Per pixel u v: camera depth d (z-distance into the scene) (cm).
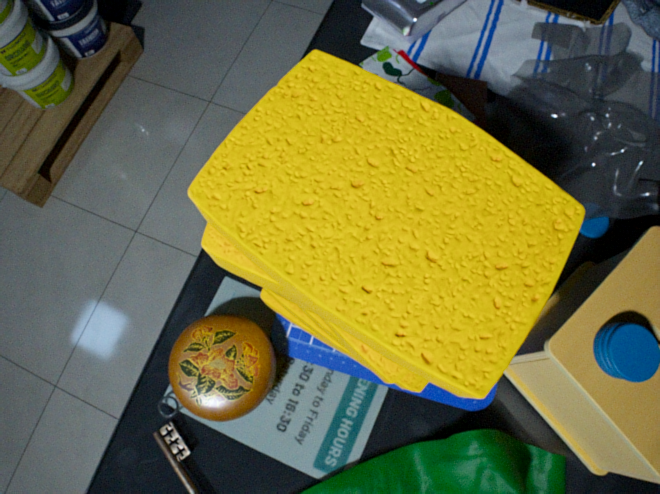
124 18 188.2
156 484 42.4
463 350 19.5
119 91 179.0
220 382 40.1
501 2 60.7
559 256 20.8
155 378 45.7
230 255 24.9
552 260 20.9
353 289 20.4
